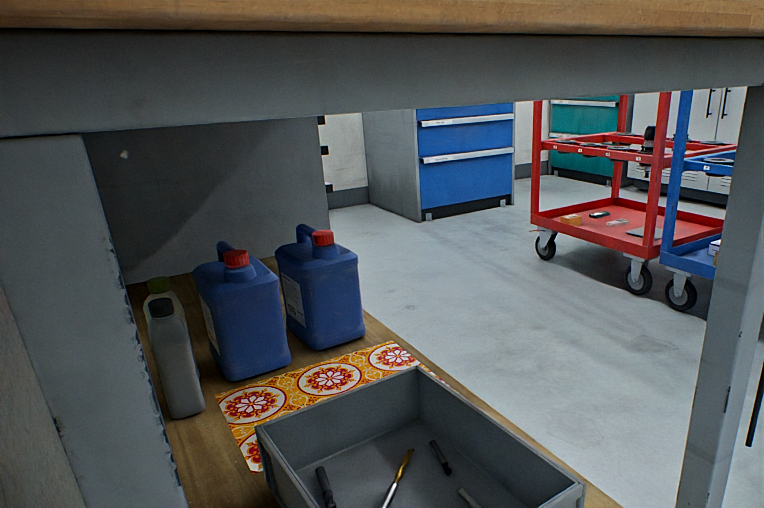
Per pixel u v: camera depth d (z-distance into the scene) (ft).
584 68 1.218
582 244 9.043
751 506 3.651
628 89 1.315
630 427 4.471
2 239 0.744
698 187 11.130
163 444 0.958
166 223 4.857
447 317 6.525
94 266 0.814
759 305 2.058
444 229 10.086
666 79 1.378
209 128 4.807
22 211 0.746
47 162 0.744
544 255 8.304
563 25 0.960
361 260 8.559
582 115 13.325
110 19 0.618
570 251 8.719
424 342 5.944
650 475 3.947
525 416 4.646
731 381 2.134
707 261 6.425
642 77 1.329
